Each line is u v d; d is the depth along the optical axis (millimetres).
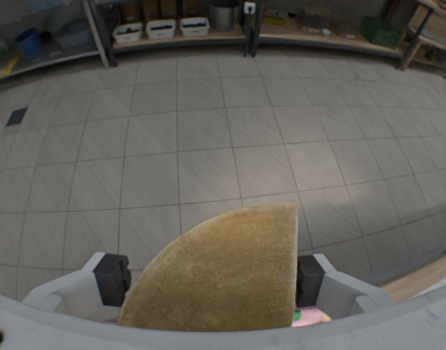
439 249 890
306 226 1183
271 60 1896
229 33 1774
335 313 75
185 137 1433
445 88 2069
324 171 1360
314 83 1777
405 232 1168
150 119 1495
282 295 78
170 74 1735
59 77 1723
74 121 1469
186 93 1630
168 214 1184
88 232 1101
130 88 1644
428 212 1237
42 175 1245
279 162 1375
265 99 1637
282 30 1833
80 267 1004
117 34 1637
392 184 1335
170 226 1153
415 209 1247
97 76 1718
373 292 64
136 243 1096
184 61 1828
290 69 1848
